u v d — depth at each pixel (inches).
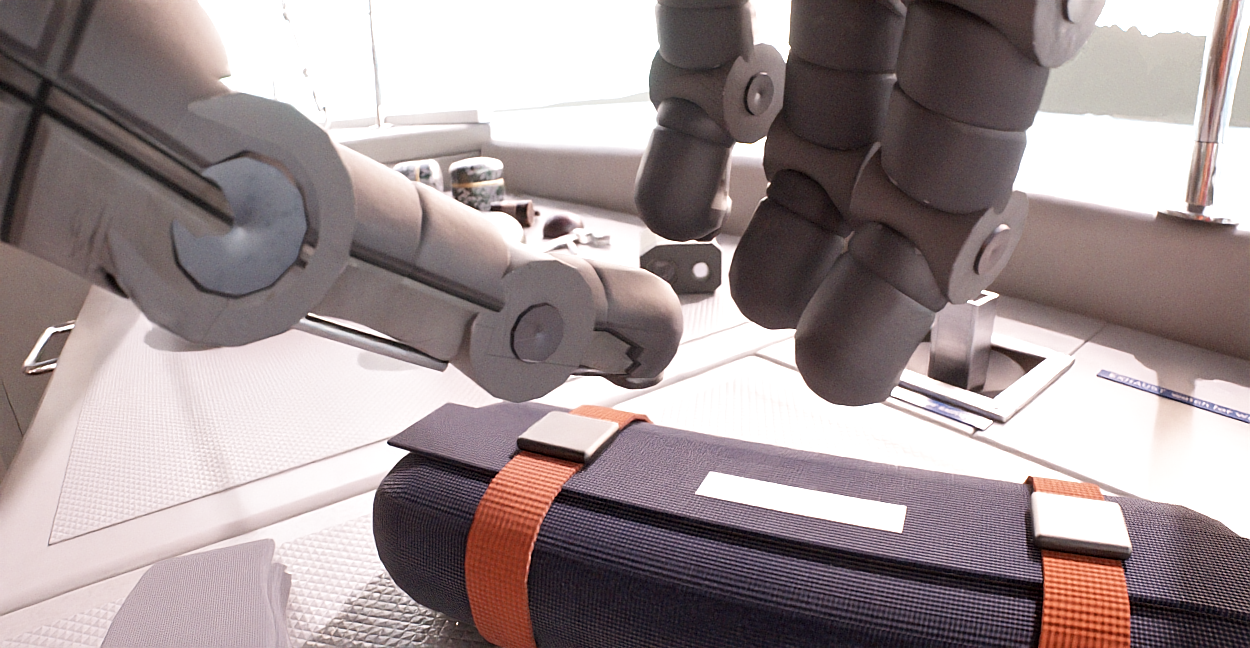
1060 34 2.02
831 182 3.36
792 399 16.00
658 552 7.23
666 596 6.95
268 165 2.00
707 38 3.46
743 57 3.55
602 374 4.05
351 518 11.96
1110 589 5.57
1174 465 11.96
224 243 1.99
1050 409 14.79
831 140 3.25
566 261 3.49
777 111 3.94
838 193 3.36
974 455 13.18
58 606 9.15
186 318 2.00
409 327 2.85
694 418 15.31
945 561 6.37
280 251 2.12
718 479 8.09
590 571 7.34
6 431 37.94
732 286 3.78
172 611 7.90
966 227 2.54
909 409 15.33
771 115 3.92
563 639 7.61
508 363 3.12
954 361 17.13
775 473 8.18
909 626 6.02
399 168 42.82
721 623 6.69
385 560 8.87
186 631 7.57
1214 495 10.84
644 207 4.00
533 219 37.71
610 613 7.22
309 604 9.61
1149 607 5.44
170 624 7.66
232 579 8.64
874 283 2.83
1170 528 6.33
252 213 2.02
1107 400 14.98
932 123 2.39
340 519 11.92
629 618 7.13
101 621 8.83
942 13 2.16
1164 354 17.43
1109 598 5.49
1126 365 16.87
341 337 2.85
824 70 3.06
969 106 2.26
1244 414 13.55
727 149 3.83
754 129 3.87
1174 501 10.84
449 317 2.90
